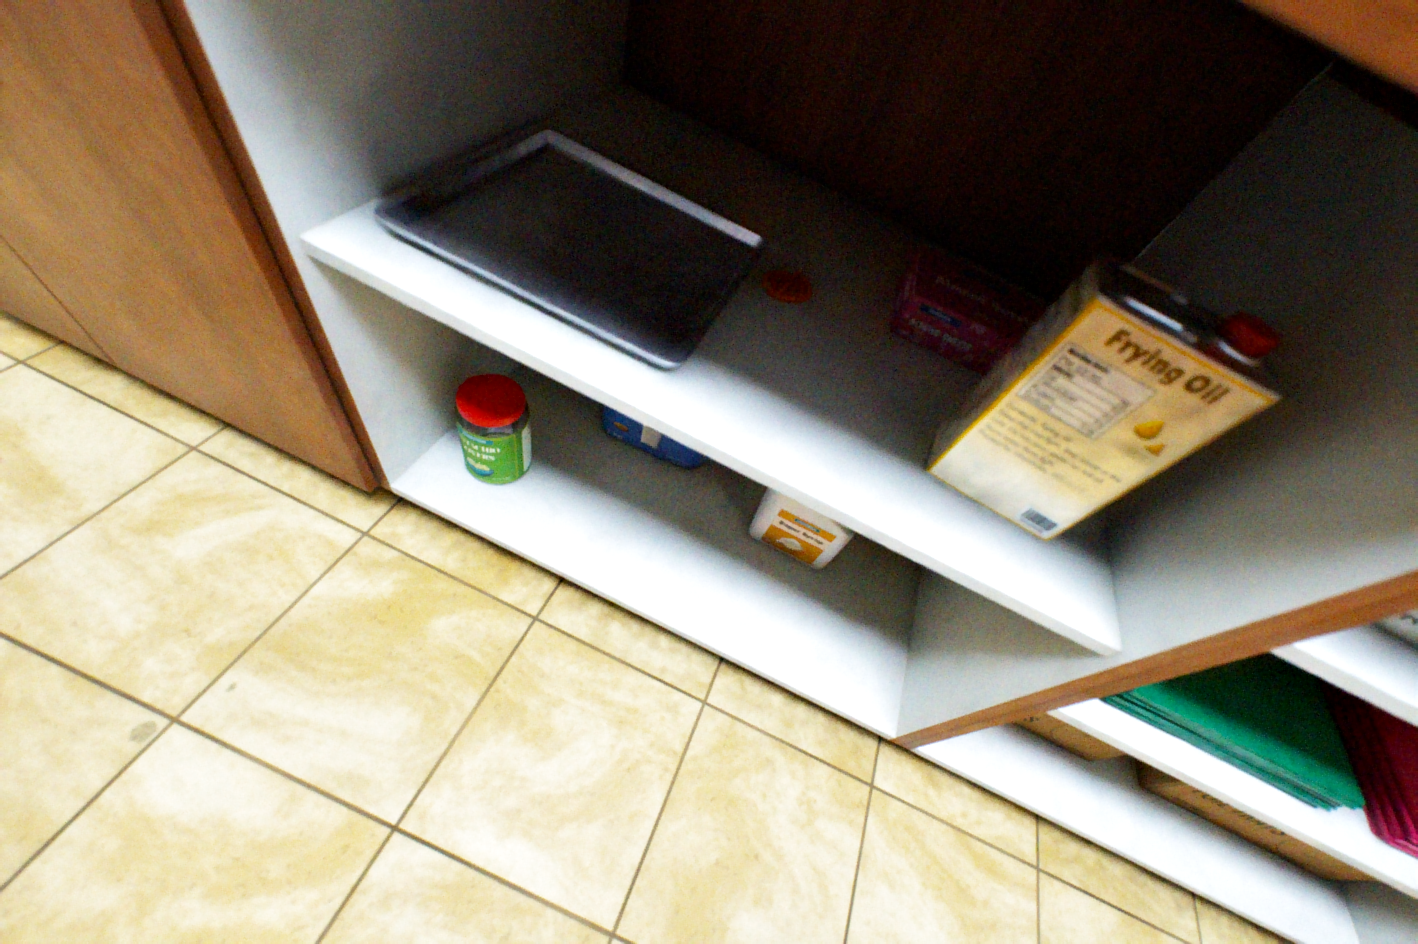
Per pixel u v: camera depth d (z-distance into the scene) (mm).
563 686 796
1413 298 396
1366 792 656
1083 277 424
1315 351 450
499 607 832
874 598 930
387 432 727
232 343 603
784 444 512
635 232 631
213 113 397
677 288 594
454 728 727
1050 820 900
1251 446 465
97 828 580
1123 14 625
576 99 775
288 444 762
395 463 777
